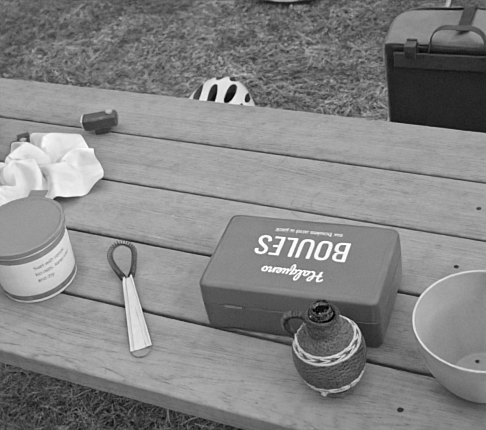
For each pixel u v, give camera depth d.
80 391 2.381
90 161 1.779
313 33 3.607
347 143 1.757
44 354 1.456
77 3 4.164
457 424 1.233
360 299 1.310
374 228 1.420
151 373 1.390
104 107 1.997
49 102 2.051
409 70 1.912
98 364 1.422
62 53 3.813
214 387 1.350
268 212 1.636
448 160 1.669
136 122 1.930
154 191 1.736
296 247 1.414
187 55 3.619
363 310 1.312
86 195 1.761
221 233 1.613
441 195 1.598
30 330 1.503
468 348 1.313
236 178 1.727
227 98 2.413
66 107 2.023
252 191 1.690
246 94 2.340
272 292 1.351
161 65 3.607
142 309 1.505
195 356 1.403
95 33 3.868
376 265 1.357
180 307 1.488
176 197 1.712
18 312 1.541
